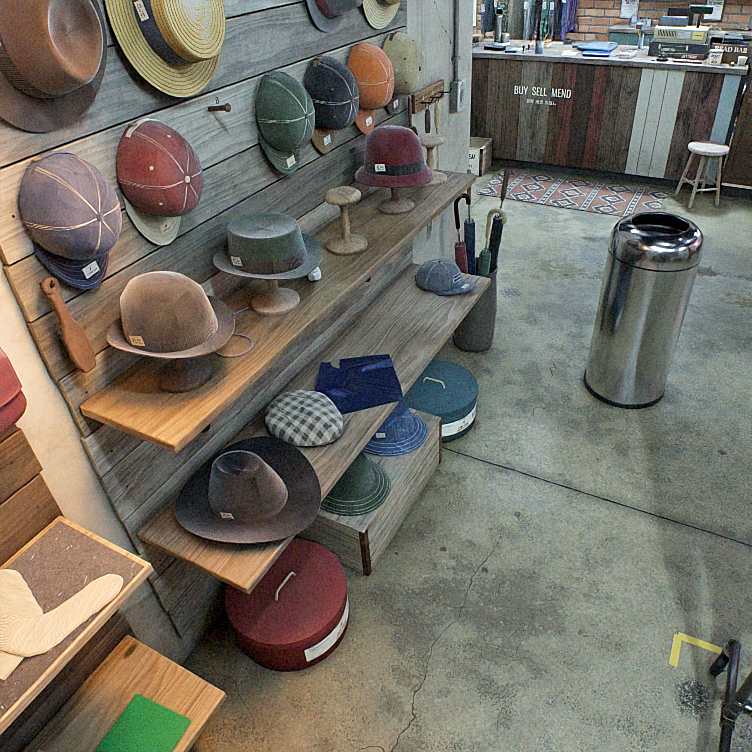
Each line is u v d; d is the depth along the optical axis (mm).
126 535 1542
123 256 1297
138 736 1380
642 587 2030
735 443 2542
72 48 962
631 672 1803
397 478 2161
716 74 4251
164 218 1353
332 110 1686
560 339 3215
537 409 2781
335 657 1893
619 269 2442
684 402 2767
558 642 1894
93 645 1500
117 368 1361
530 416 2745
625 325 2531
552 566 2117
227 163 1504
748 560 2086
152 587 1668
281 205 1739
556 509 2317
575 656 1854
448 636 1931
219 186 1500
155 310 1171
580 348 3142
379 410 1874
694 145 4375
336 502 2051
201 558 1467
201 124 1394
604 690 1765
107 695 1464
